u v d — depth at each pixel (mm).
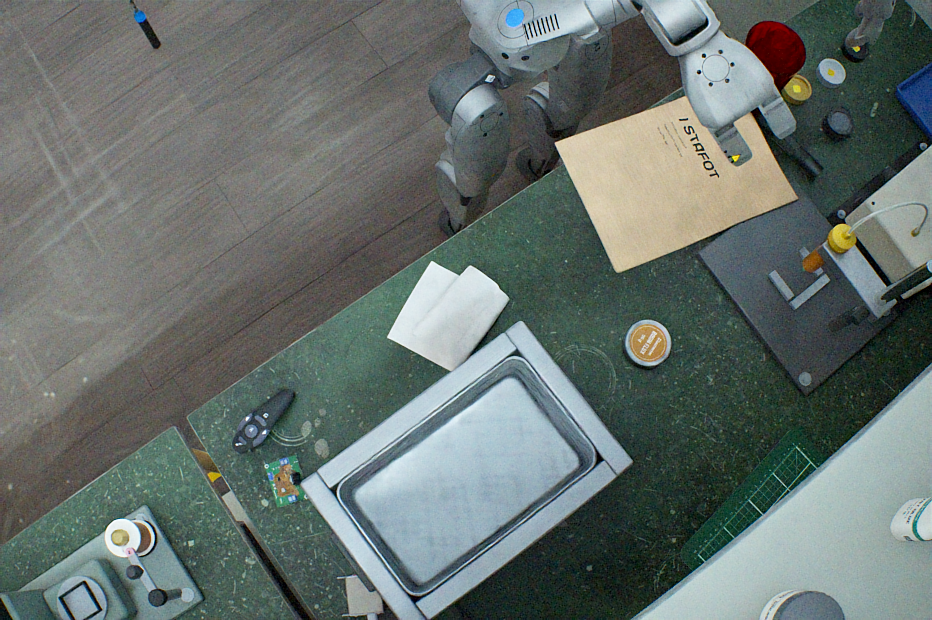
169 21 2164
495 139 1373
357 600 1026
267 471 1093
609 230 1169
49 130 2089
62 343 1943
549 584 1056
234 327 1948
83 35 2162
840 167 1197
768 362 1124
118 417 1897
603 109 2077
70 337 1946
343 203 2021
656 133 1206
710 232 1161
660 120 1211
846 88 1231
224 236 2004
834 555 562
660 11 752
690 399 1113
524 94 2089
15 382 1919
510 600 1052
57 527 1076
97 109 2100
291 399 1104
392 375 1126
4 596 913
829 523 568
